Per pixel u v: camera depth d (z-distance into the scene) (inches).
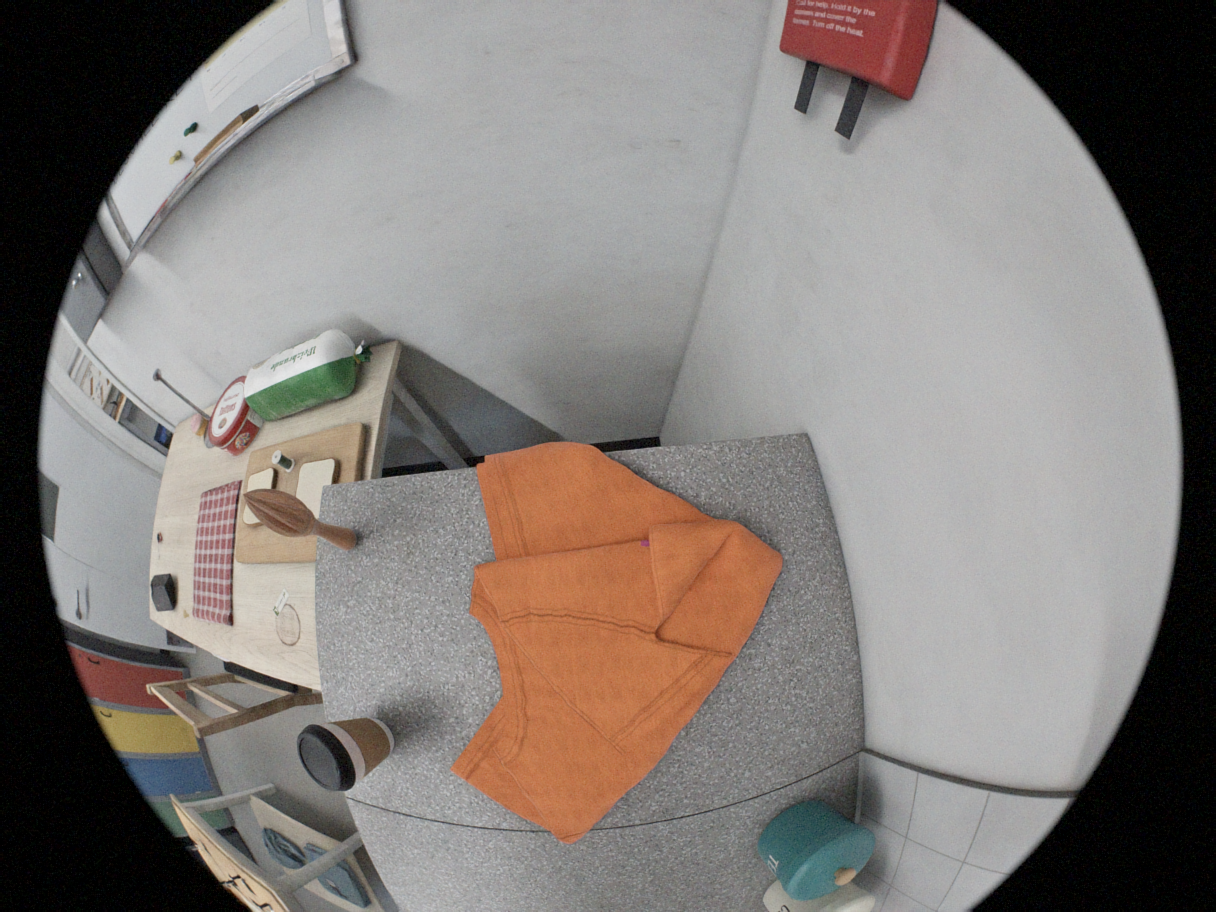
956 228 4.98
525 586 11.93
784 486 14.39
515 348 29.99
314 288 18.15
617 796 8.88
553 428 44.49
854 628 11.94
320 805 26.39
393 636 11.53
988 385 5.63
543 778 9.40
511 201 17.11
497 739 10.13
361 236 16.10
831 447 13.92
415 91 8.74
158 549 15.86
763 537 13.52
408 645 11.45
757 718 10.69
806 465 14.80
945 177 4.38
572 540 13.03
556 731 10.17
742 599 11.66
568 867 7.79
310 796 26.72
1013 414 4.88
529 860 7.85
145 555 24.15
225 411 19.28
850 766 9.32
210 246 9.76
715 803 9.22
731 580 12.05
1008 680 3.96
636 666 10.98
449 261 20.23
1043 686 2.51
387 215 15.47
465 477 14.22
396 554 12.83
